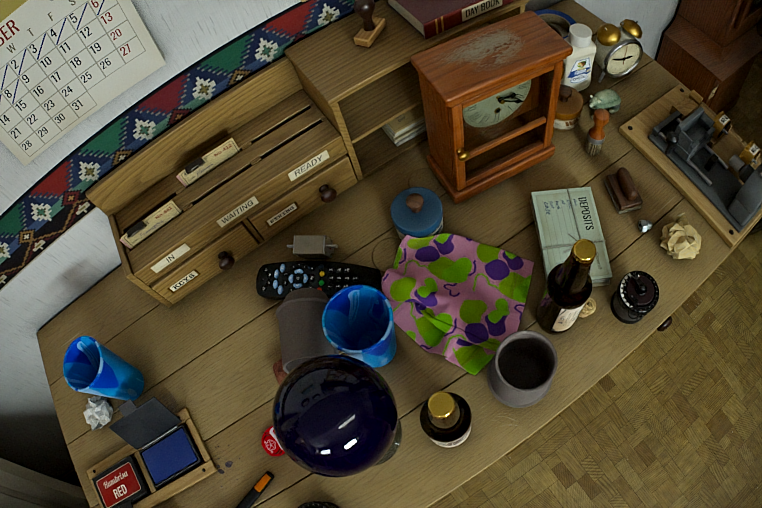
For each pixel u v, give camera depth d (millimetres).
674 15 1408
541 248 763
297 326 683
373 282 780
